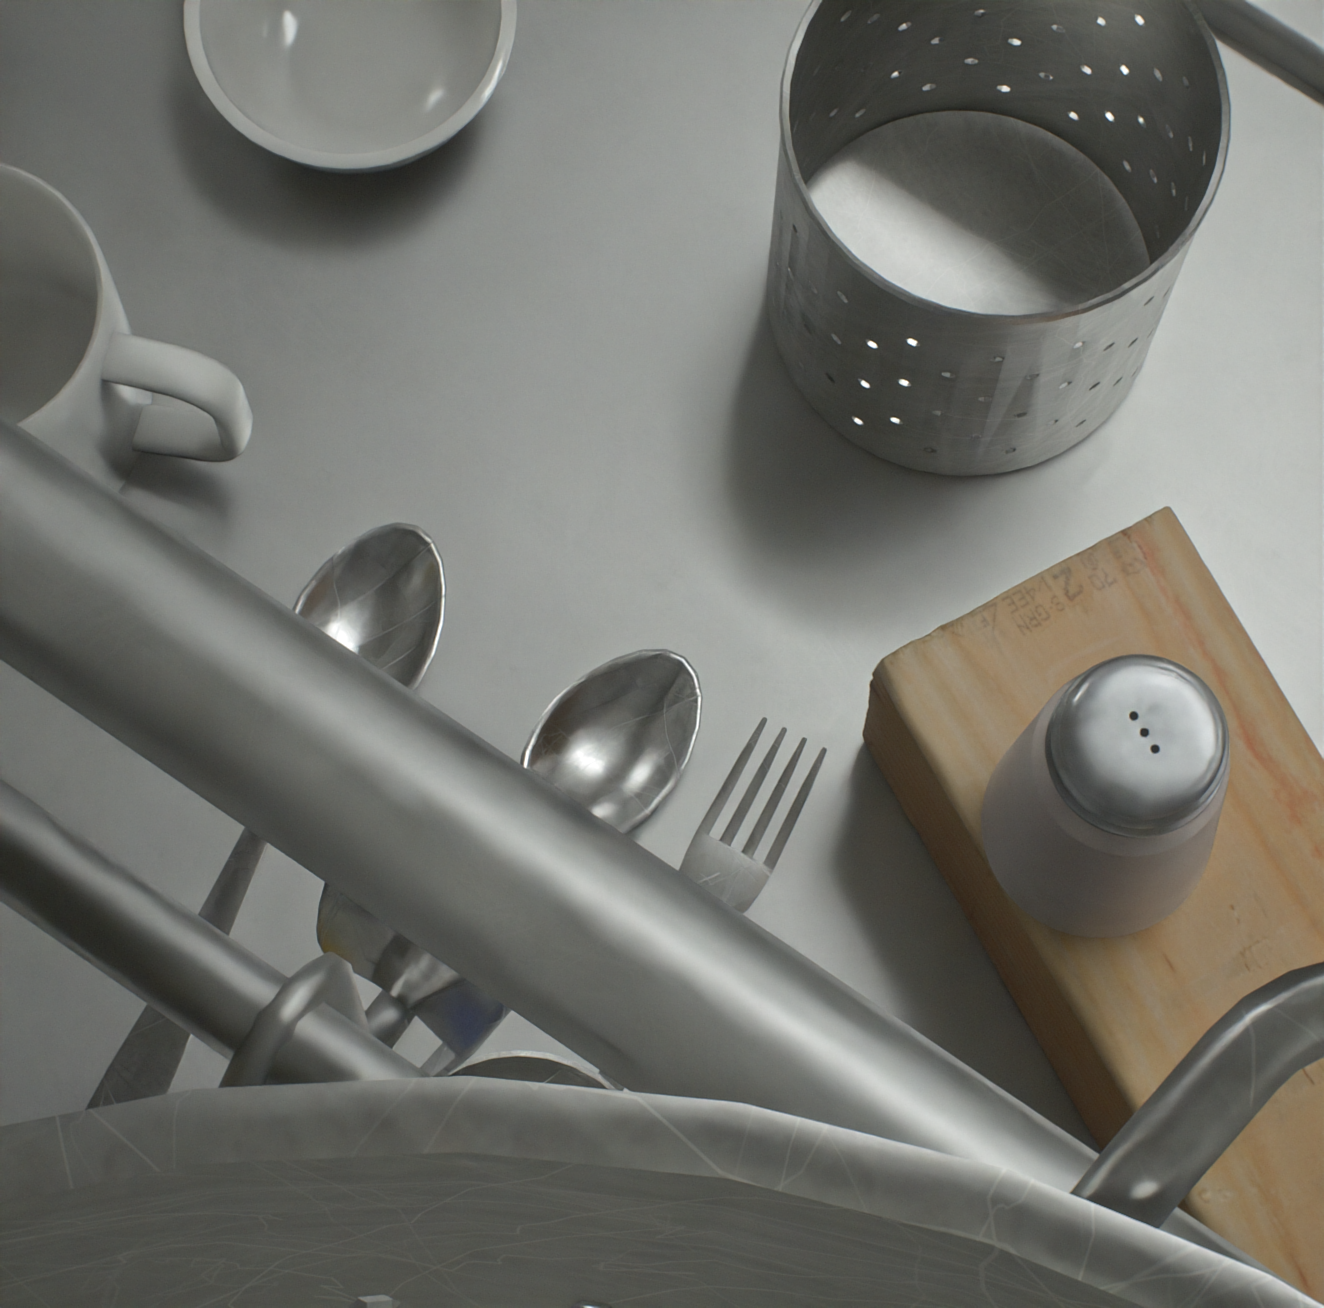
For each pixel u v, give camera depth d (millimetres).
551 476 1037
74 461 985
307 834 384
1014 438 1003
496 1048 998
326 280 1051
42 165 1059
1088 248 1052
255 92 1056
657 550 1032
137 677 386
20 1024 999
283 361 1045
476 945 381
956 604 1028
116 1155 257
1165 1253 255
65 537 388
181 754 387
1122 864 844
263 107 1055
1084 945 916
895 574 1030
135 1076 993
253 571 1030
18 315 1042
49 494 391
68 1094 994
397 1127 258
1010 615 936
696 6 1072
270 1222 270
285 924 1006
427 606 1021
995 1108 377
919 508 1035
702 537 1033
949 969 1003
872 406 998
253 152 1061
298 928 1005
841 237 1052
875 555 1032
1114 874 852
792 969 380
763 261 1053
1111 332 942
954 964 1004
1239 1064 262
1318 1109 905
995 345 926
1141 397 1043
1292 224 1056
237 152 1060
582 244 1054
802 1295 278
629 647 1025
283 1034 433
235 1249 276
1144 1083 907
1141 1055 909
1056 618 936
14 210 988
